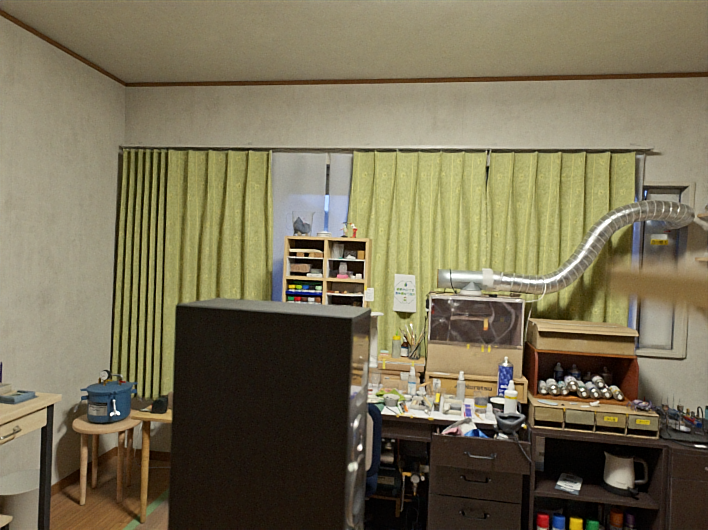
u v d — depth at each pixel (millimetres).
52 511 2419
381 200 2746
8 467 2288
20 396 1821
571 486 2185
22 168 2291
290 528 1100
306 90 2854
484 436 1870
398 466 2447
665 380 2580
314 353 1081
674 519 2011
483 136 2704
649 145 2497
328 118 2836
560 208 2574
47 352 2489
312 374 1083
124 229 2952
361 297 2586
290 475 1099
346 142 2822
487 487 1944
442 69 2603
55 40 2439
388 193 2738
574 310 2546
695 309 199
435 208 2672
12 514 2058
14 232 2261
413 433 1986
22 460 2366
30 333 2377
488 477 1943
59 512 2412
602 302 2524
